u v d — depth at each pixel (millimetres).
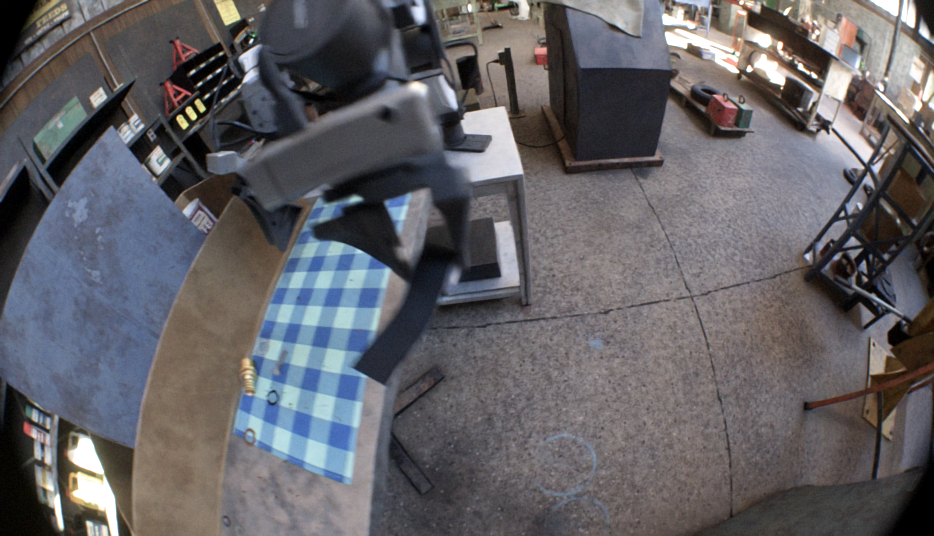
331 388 342
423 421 955
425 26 358
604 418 839
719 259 1068
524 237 802
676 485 614
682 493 587
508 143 702
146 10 647
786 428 542
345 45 106
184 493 170
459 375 1043
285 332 411
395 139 103
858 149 1167
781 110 1727
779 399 627
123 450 195
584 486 711
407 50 361
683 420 748
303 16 90
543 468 782
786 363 693
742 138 1534
